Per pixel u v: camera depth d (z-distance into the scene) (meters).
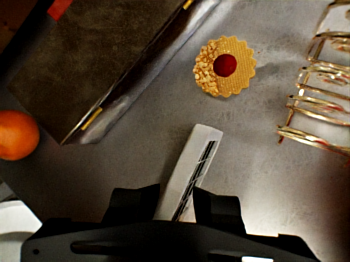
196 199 0.246
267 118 0.313
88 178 0.367
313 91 0.287
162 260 0.154
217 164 0.326
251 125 0.317
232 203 0.193
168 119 0.342
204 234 0.152
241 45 0.313
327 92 0.283
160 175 0.343
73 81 0.296
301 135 0.217
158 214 0.242
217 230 0.151
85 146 0.370
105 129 0.347
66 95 0.298
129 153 0.354
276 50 0.313
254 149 0.316
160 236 0.153
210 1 0.308
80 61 0.294
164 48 0.307
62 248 0.156
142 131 0.350
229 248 0.153
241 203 0.318
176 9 0.271
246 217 0.316
